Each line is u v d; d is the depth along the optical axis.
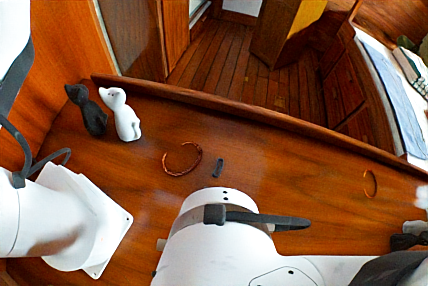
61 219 0.131
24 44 0.059
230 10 1.909
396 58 1.094
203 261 0.069
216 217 0.094
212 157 0.304
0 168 0.076
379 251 0.248
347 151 0.344
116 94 0.210
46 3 0.163
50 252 0.110
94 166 0.269
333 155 0.335
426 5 0.775
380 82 0.819
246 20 1.983
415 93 0.907
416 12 0.935
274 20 1.315
